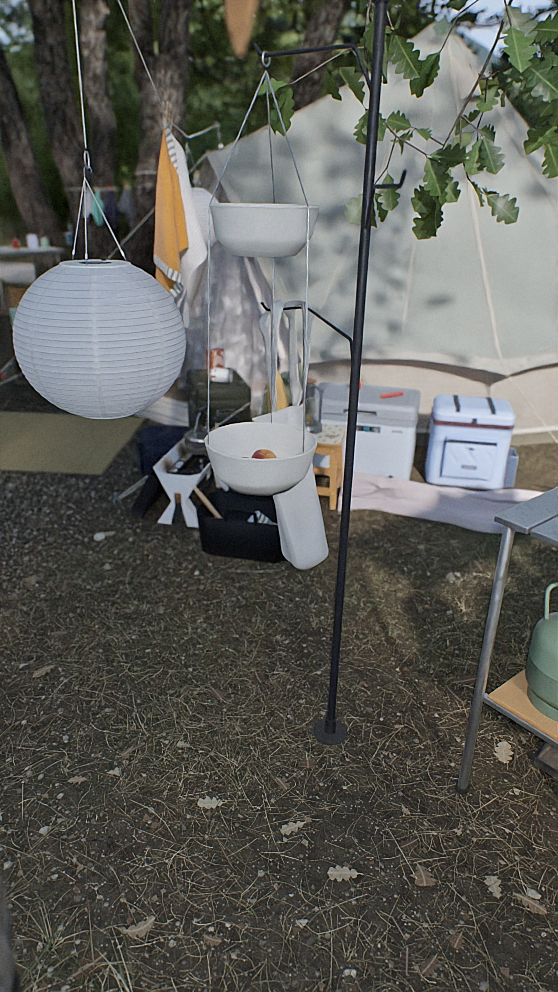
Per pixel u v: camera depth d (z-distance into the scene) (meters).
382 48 1.231
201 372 3.949
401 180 1.087
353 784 1.744
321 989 1.294
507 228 4.263
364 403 3.390
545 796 1.719
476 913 1.437
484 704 2.027
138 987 1.289
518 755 1.844
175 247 2.462
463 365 3.743
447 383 3.935
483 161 1.894
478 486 3.492
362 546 2.922
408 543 2.954
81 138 8.510
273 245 1.428
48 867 1.518
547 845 1.589
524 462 3.876
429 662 2.205
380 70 1.245
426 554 2.854
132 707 1.989
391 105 4.588
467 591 2.605
